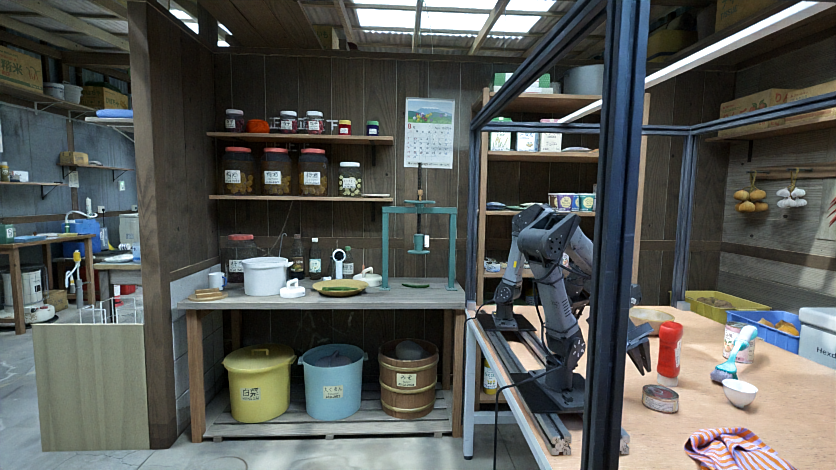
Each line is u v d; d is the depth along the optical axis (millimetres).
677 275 1854
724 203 2611
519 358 1259
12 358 2931
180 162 2012
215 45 2374
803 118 1920
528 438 925
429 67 2421
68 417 1884
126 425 1904
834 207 1950
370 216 2490
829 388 1090
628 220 556
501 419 1869
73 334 1848
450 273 2223
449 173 2492
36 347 1844
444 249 2537
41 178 4151
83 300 4469
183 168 2040
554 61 845
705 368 1207
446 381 2546
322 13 3525
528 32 3854
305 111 2404
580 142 2522
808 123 1879
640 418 927
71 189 4529
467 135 2475
